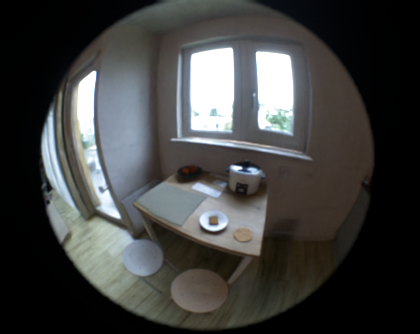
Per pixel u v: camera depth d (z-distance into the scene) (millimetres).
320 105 586
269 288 563
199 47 870
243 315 335
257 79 809
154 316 268
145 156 1235
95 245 789
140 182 1211
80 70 486
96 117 649
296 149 880
